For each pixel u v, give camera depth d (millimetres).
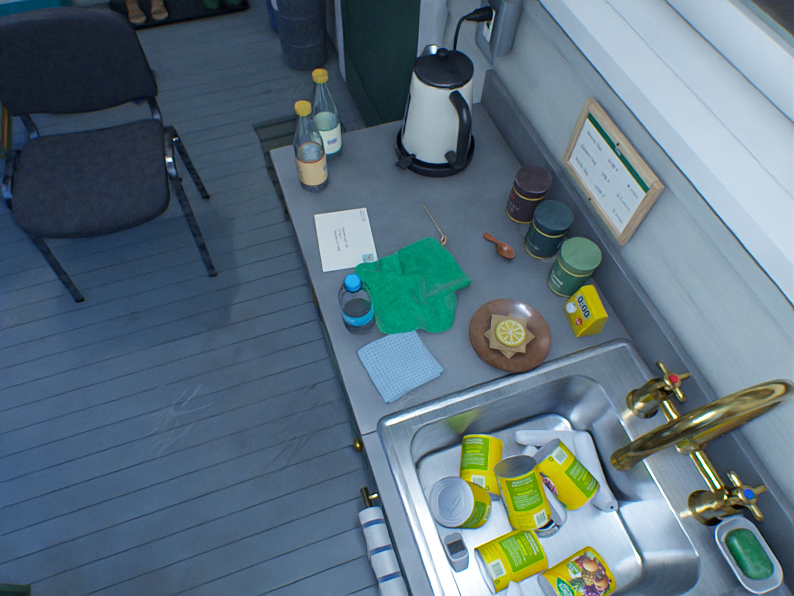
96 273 2109
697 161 697
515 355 962
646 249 922
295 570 1588
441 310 983
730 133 705
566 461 933
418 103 1071
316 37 2624
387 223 1121
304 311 2037
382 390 922
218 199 2312
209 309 2035
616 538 965
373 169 1198
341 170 1195
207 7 2973
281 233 2224
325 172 1132
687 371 868
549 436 1007
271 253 2172
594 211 1029
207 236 2210
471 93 1072
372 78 2215
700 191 706
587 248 972
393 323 996
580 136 983
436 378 945
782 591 781
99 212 1697
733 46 760
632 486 925
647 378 948
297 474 1730
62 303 2038
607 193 953
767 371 745
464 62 1047
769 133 701
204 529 1642
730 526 817
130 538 1625
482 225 1122
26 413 1818
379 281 1025
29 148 1789
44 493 1688
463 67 1038
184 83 2695
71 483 1704
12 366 1903
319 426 1811
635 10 838
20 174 1722
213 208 2287
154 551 1608
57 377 1885
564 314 1016
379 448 881
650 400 866
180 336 1974
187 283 2092
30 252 2155
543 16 1011
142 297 2057
